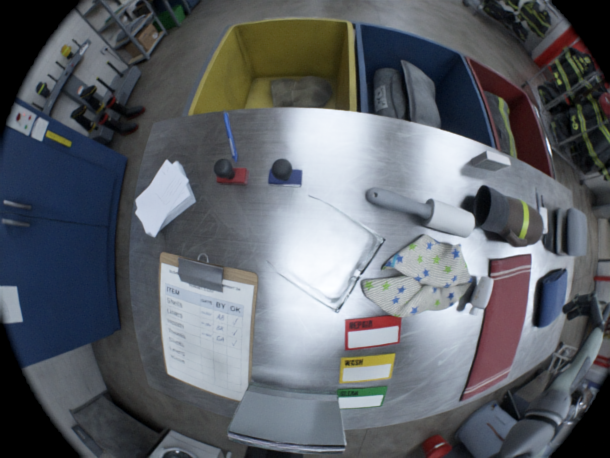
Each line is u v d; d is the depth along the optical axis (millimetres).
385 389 354
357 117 398
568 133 873
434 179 390
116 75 1176
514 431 52
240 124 395
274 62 796
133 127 1279
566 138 940
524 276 367
